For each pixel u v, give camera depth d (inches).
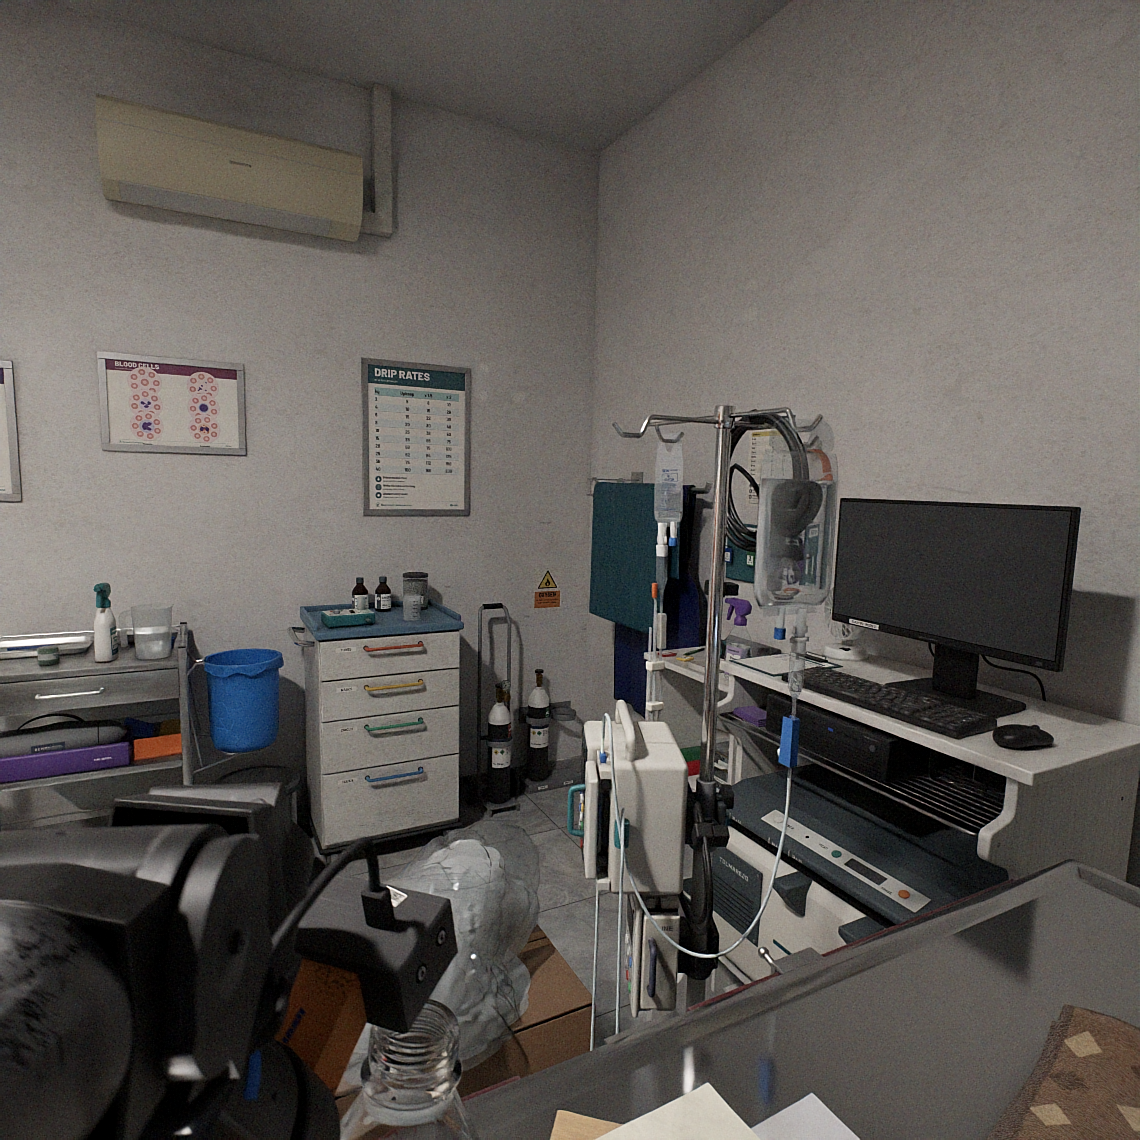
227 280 103.50
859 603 67.56
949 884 52.85
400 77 105.67
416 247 115.35
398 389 116.46
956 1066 24.02
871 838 59.52
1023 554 53.99
